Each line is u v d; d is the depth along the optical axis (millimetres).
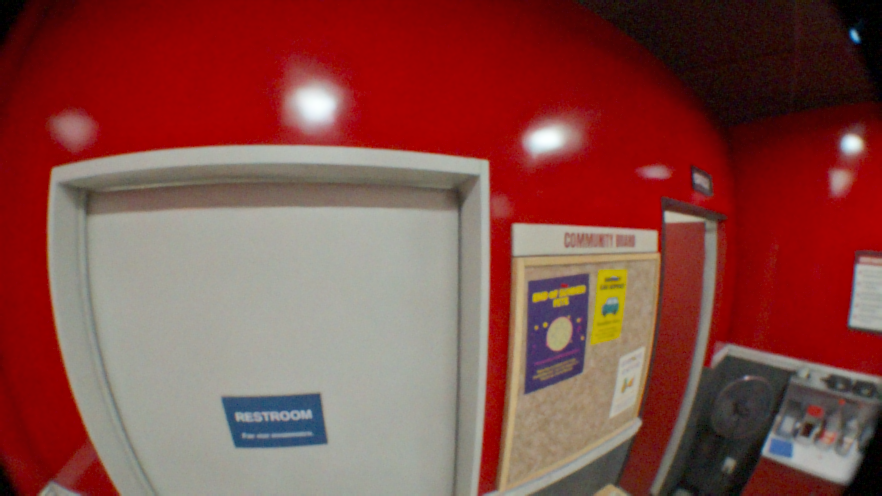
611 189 641
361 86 428
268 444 467
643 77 712
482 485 555
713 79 750
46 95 185
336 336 516
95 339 329
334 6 398
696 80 806
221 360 441
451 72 481
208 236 428
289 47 381
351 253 519
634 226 683
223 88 351
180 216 407
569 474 668
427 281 573
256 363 465
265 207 462
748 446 841
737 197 1117
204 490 411
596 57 624
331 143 419
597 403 647
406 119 457
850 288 398
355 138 431
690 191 829
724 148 1040
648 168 708
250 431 455
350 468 531
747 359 1009
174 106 323
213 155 347
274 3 360
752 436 840
